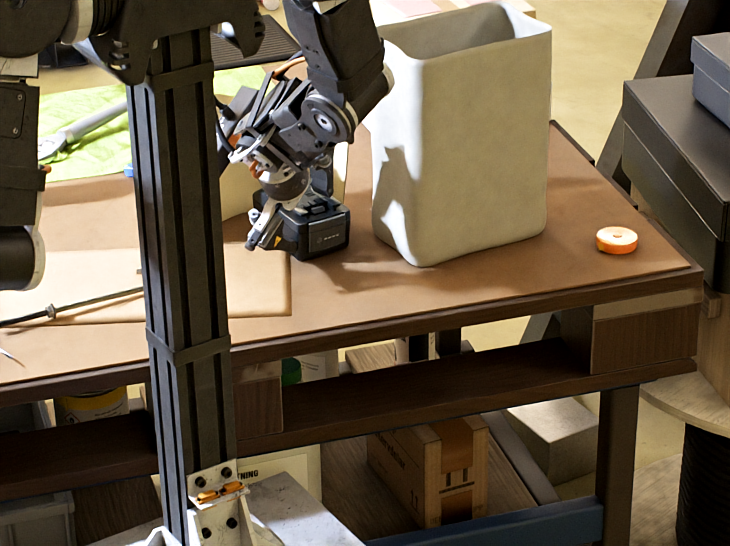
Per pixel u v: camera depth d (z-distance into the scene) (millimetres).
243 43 1612
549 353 2247
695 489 2595
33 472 2042
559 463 2873
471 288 2137
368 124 2531
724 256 2244
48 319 2090
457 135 2120
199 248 1709
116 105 2549
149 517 2591
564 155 2454
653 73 2927
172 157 1661
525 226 2229
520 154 2179
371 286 2146
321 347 2063
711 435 2530
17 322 2067
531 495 2657
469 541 2336
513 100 2141
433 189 2135
